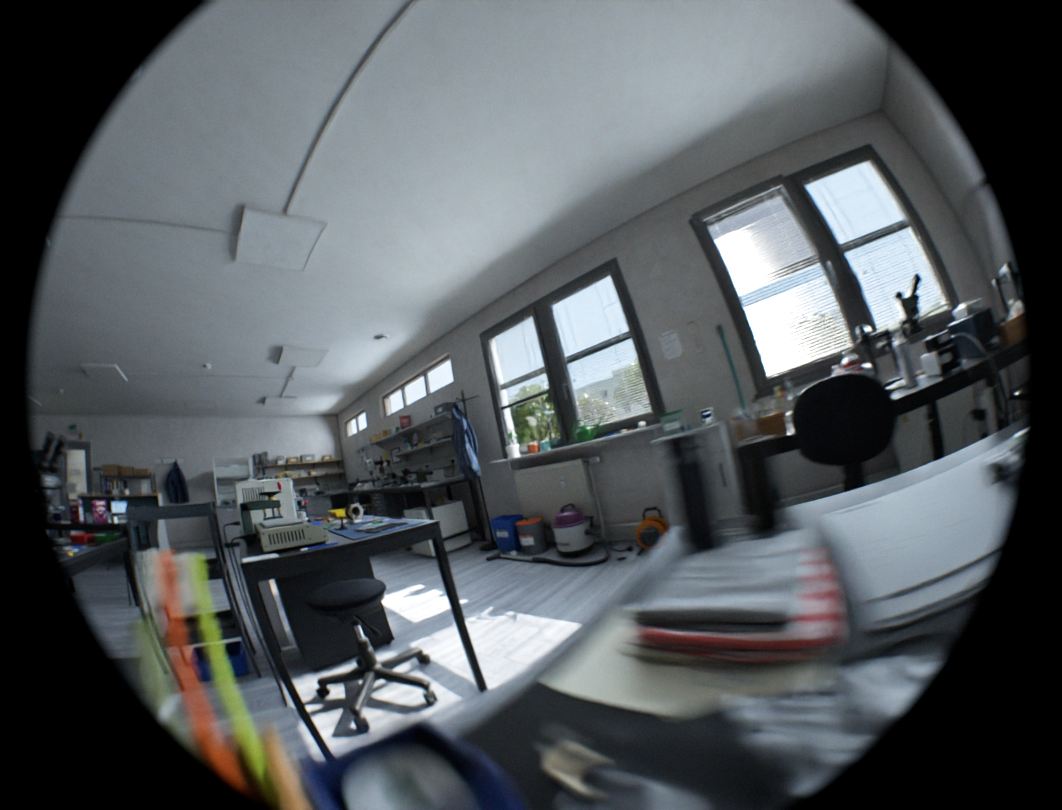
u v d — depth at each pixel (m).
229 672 0.726
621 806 0.051
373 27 0.728
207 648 0.783
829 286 1.522
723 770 0.056
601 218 2.494
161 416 3.837
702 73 1.139
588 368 2.804
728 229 1.906
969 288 0.775
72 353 1.269
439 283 2.983
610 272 2.659
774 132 1.516
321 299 2.640
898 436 1.178
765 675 0.111
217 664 0.067
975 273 0.052
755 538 0.270
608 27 0.908
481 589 2.030
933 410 0.799
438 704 0.816
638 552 2.069
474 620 1.552
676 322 2.317
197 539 3.766
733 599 0.177
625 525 2.482
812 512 0.300
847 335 1.478
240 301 2.183
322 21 0.604
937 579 0.076
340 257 2.194
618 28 0.912
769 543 0.239
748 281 1.879
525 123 1.477
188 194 1.037
